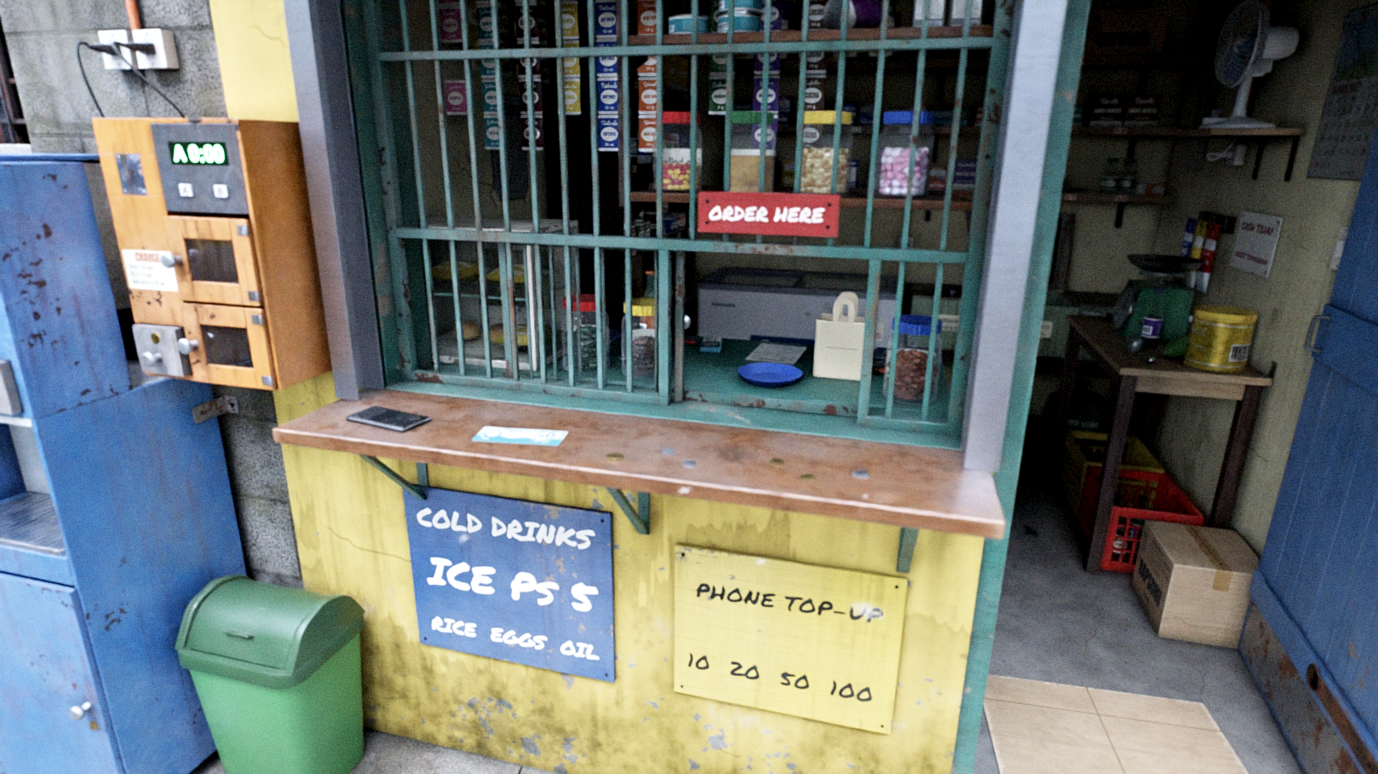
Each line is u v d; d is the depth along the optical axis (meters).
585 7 2.406
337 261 1.460
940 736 1.498
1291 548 2.013
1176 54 3.338
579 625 1.647
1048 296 3.678
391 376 1.648
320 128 1.388
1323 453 1.904
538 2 2.321
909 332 1.519
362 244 1.527
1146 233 3.566
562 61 1.399
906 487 1.172
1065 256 3.630
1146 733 1.948
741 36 1.404
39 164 1.332
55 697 1.564
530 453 1.286
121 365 1.507
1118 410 2.520
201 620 1.637
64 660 1.519
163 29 1.519
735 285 3.561
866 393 1.411
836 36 1.361
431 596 1.739
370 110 1.509
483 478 1.620
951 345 3.521
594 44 1.374
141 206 1.409
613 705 1.701
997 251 1.137
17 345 1.323
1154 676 2.168
